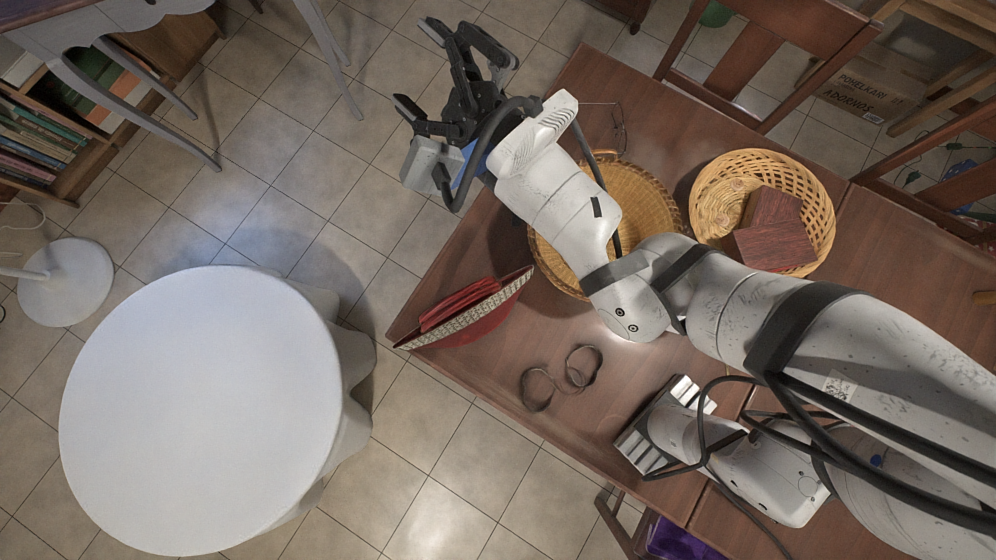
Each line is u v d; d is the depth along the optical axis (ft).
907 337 0.551
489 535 4.664
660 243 1.032
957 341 2.635
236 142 5.633
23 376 5.006
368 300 5.200
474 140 1.001
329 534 4.664
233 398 4.128
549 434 2.518
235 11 6.055
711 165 2.640
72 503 4.724
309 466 4.001
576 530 4.676
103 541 4.645
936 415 0.489
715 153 2.895
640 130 2.930
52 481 4.770
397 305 5.188
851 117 5.726
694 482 2.465
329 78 5.834
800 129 5.687
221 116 5.712
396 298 5.206
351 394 4.970
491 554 4.626
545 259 2.732
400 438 4.871
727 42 5.964
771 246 2.366
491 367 2.598
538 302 2.681
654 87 2.999
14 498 4.733
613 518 4.104
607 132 2.926
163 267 5.281
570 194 1.030
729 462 1.483
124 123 5.374
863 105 5.544
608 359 2.609
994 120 2.636
